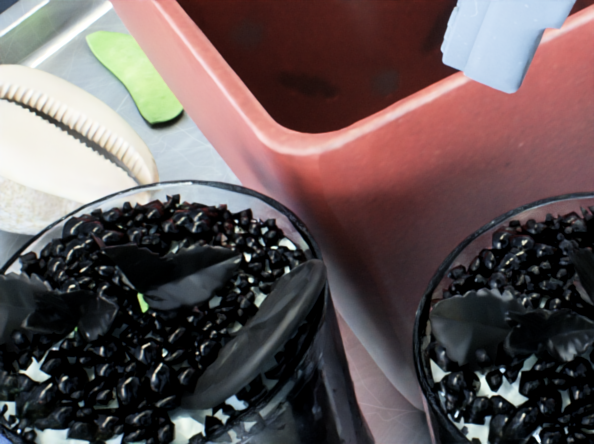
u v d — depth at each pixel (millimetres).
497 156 300
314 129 483
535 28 155
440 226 307
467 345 229
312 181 269
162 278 244
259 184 316
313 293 232
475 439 229
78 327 240
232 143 315
